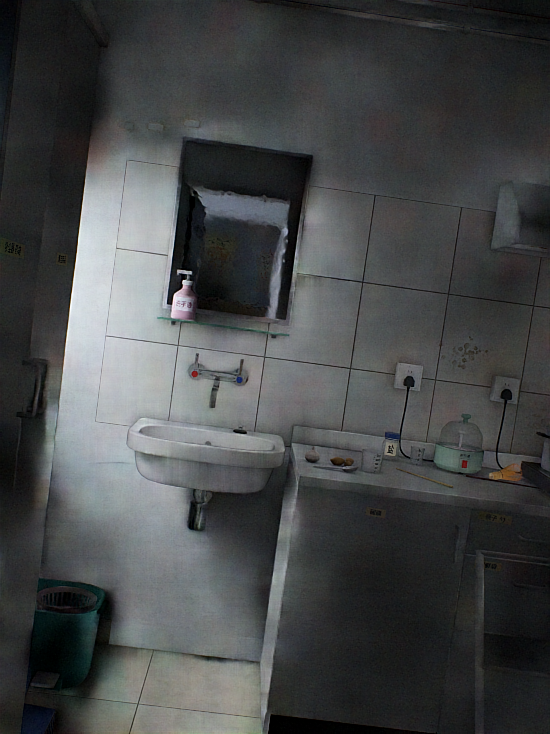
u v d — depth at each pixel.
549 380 2.911
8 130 1.271
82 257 2.834
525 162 2.853
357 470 2.533
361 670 2.409
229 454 2.491
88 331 2.854
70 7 1.531
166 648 2.950
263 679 2.690
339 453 2.793
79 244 2.830
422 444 2.895
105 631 2.930
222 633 2.952
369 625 2.399
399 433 2.910
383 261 2.861
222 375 2.805
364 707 2.418
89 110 1.793
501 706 2.430
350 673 2.408
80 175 1.790
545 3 2.813
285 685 2.406
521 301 2.886
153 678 2.729
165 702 2.582
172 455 2.487
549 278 2.883
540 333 2.897
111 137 2.805
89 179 2.814
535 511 2.371
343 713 2.417
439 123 2.834
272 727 2.469
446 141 2.839
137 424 2.702
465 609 2.404
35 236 1.501
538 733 2.440
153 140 2.810
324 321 2.871
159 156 2.815
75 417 2.876
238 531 2.925
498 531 2.388
